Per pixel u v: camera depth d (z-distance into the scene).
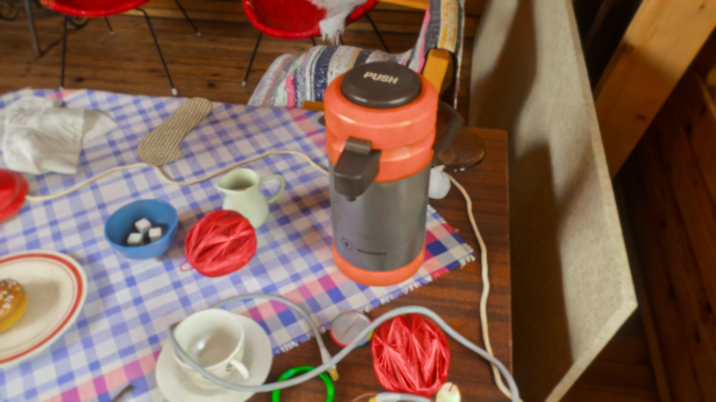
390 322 0.713
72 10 2.321
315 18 2.354
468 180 0.992
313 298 0.812
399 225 0.747
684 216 1.491
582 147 0.969
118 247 0.819
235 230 0.801
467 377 0.721
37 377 0.727
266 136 1.089
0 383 0.722
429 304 0.803
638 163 1.888
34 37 2.792
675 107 1.646
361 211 0.731
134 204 0.888
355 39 2.930
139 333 0.773
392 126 0.641
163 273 0.848
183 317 0.791
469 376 0.721
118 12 2.324
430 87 0.684
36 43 2.806
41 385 0.719
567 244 0.931
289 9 2.390
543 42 1.417
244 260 0.819
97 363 0.741
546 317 0.947
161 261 0.865
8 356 0.731
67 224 0.925
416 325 0.675
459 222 0.918
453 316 0.787
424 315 0.789
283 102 1.628
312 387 0.713
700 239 1.387
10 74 2.722
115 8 2.316
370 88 0.658
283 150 1.048
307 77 1.639
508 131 1.573
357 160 0.655
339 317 0.783
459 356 0.742
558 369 0.847
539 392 0.899
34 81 2.673
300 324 0.780
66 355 0.750
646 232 1.751
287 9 2.393
